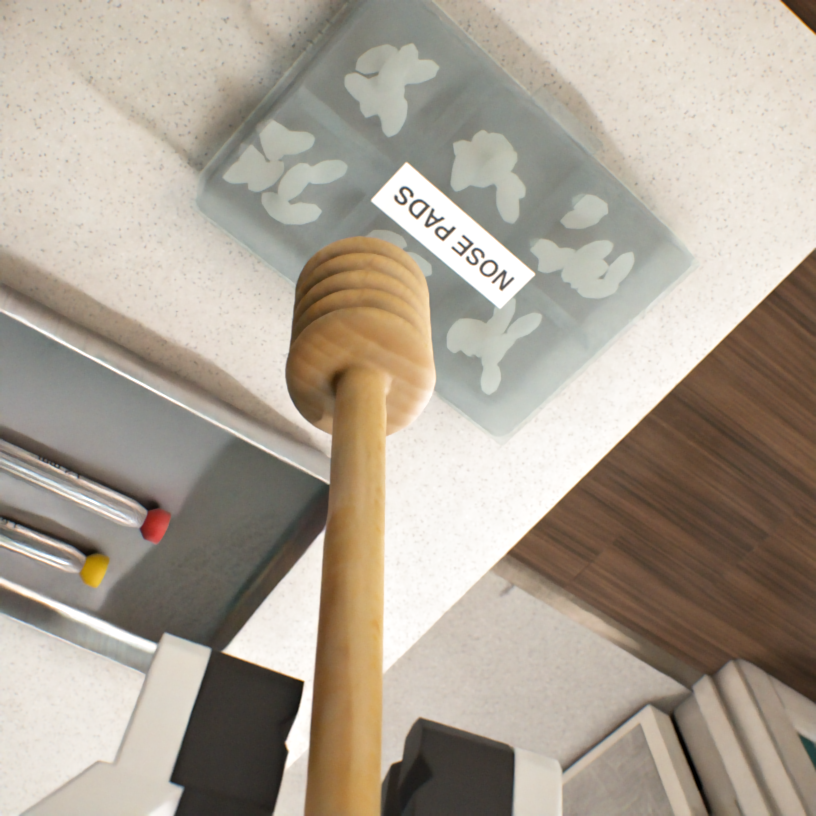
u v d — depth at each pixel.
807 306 1.450
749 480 1.584
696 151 0.344
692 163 0.345
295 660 0.433
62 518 0.385
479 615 1.664
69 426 0.367
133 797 0.099
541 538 1.602
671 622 1.707
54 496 0.380
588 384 0.382
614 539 1.615
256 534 0.396
